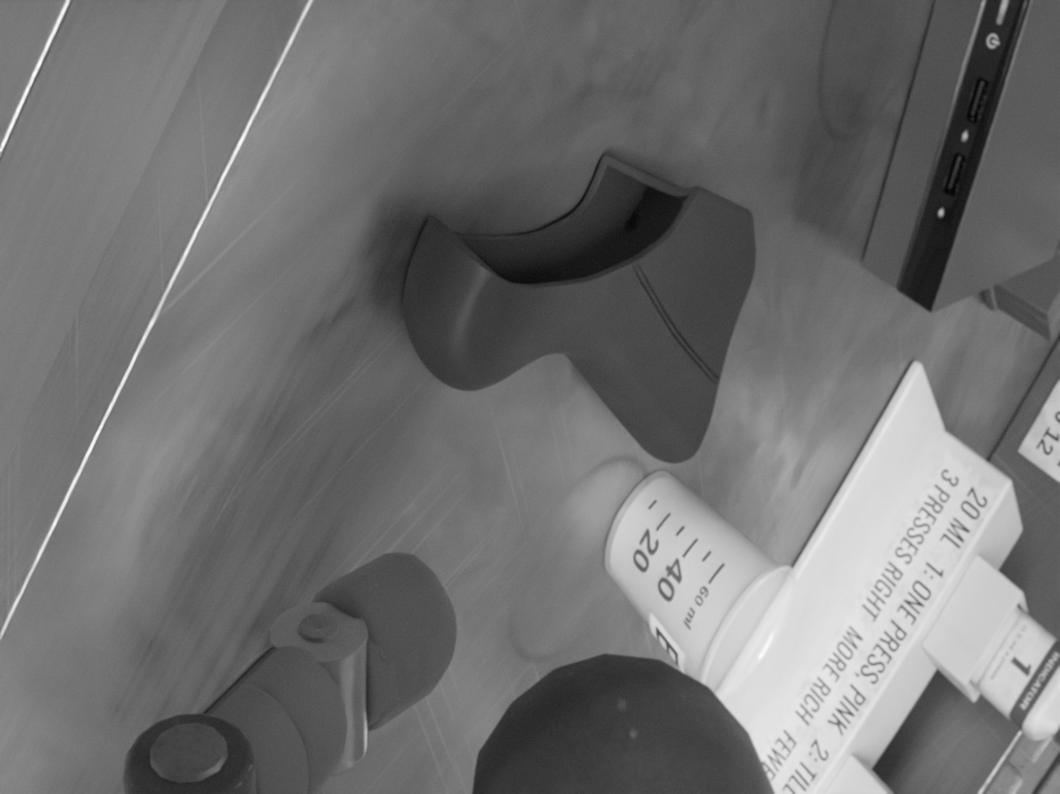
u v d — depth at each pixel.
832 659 0.514
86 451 0.246
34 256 0.324
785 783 0.518
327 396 0.273
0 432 0.311
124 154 0.294
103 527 0.257
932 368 0.465
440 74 0.245
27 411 0.300
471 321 0.244
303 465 0.280
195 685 0.298
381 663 0.126
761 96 0.307
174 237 0.238
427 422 0.296
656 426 0.294
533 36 0.253
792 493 0.438
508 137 0.264
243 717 0.110
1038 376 0.556
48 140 0.339
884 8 0.320
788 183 0.334
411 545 0.317
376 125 0.243
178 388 0.249
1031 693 0.444
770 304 0.361
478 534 0.331
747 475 0.408
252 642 0.302
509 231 0.278
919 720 0.567
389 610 0.129
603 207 0.287
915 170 0.352
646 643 0.426
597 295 0.261
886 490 0.483
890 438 0.458
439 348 0.250
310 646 0.123
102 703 0.284
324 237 0.250
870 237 0.376
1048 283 0.420
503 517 0.334
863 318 0.404
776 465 0.418
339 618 0.128
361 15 0.228
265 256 0.244
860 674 0.500
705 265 0.271
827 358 0.402
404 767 0.372
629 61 0.272
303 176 0.239
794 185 0.336
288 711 0.114
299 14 0.222
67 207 0.314
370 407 0.282
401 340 0.277
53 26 0.364
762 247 0.342
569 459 0.338
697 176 0.308
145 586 0.272
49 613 0.261
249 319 0.250
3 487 0.275
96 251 0.292
